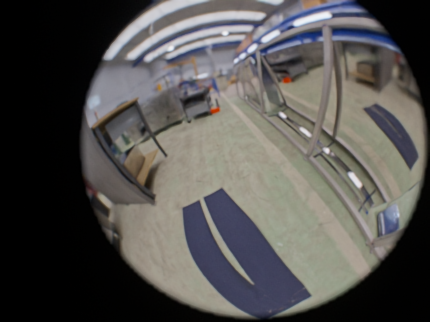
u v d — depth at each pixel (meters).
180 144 1.196
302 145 0.941
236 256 0.287
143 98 3.953
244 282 0.146
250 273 0.197
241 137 1.150
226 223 0.456
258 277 0.174
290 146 0.950
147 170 0.598
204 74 8.844
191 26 2.745
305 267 0.182
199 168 0.837
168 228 0.363
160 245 0.216
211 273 0.170
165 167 0.860
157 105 1.327
